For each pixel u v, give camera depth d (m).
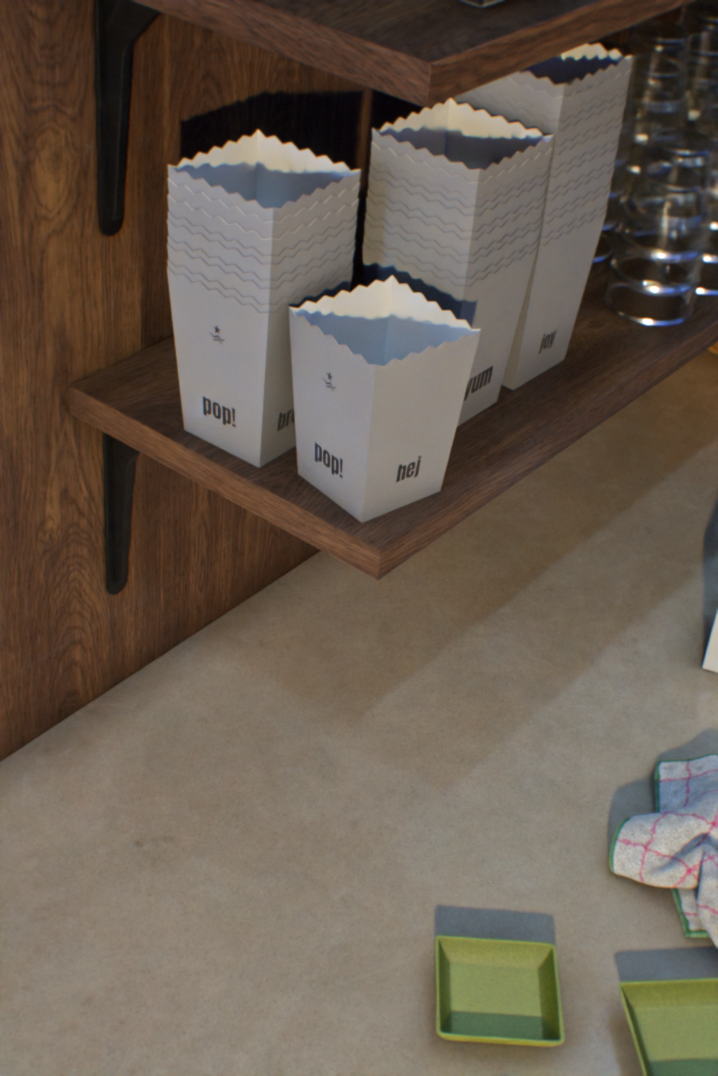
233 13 0.905
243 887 1.192
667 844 1.219
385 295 1.061
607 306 1.319
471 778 1.304
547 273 1.145
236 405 1.067
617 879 1.229
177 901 1.176
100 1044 1.071
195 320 1.049
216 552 1.397
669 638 1.473
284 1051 1.079
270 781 1.283
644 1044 1.099
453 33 0.877
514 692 1.395
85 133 1.060
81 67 1.032
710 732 1.374
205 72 1.127
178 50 1.096
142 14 1.004
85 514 1.230
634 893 1.219
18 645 1.233
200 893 1.184
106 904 1.168
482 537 1.578
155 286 1.182
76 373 1.153
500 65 0.889
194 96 1.128
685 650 1.461
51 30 0.999
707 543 1.601
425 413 1.020
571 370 1.228
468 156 1.111
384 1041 1.092
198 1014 1.097
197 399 1.089
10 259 1.054
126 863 1.201
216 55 1.128
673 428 1.775
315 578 1.502
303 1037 1.089
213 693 1.361
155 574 1.338
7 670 1.235
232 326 1.030
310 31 0.876
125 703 1.342
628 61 1.101
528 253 1.106
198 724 1.329
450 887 1.208
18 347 1.095
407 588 1.501
